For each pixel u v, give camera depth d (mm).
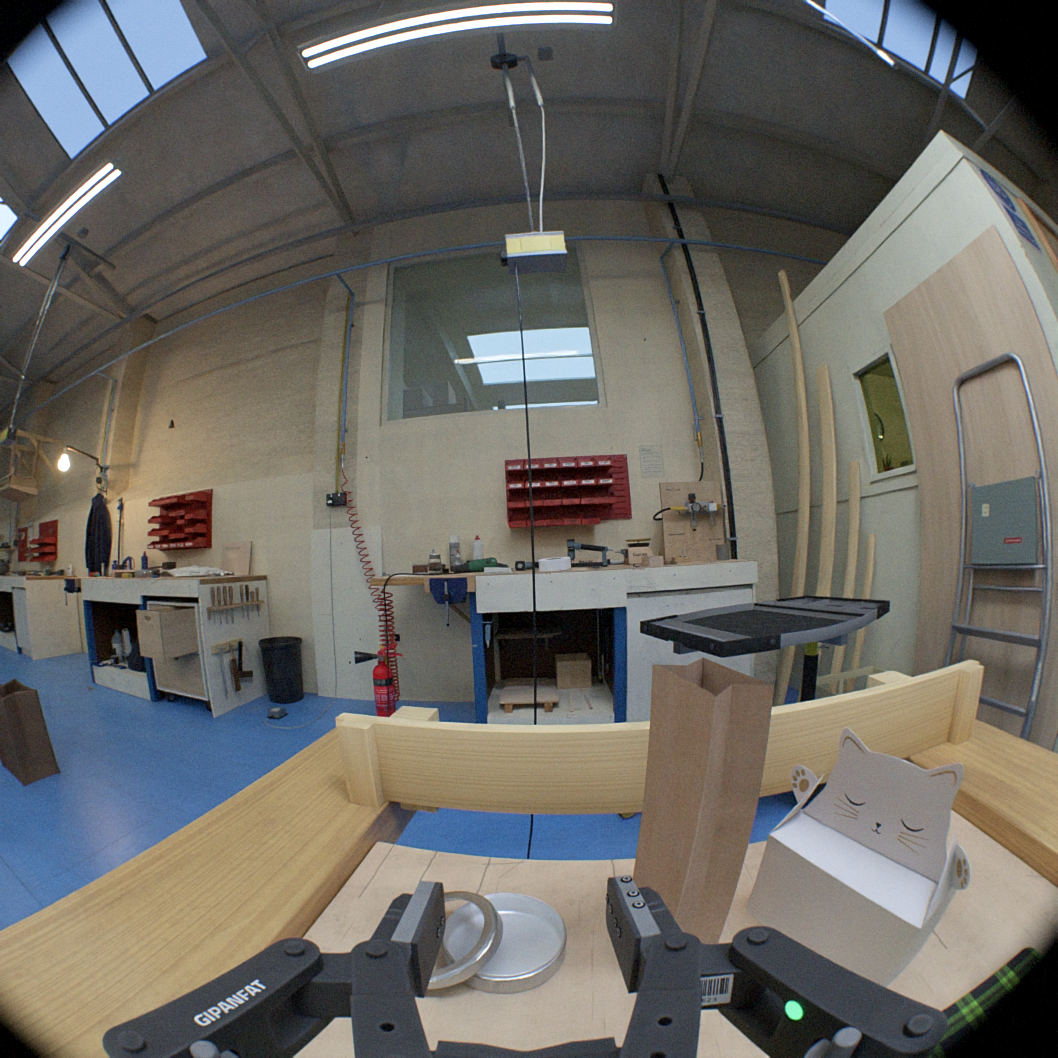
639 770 391
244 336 3328
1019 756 178
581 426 2604
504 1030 145
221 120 1668
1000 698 575
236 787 1348
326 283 3236
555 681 2457
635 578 1831
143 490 3258
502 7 772
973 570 767
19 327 2714
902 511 1239
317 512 2803
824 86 1132
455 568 2286
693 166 2304
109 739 1477
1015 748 195
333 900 281
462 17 843
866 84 894
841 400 1581
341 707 2480
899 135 1162
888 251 938
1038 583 489
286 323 3266
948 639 877
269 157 2150
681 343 2386
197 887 227
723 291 2220
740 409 2189
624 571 1838
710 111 1734
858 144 1490
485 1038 138
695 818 189
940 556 958
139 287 3035
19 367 3333
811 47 844
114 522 3122
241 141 1922
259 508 2870
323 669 2705
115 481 3270
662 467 2528
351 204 2779
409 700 2659
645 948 62
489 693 2244
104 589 2238
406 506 2722
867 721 338
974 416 736
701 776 192
